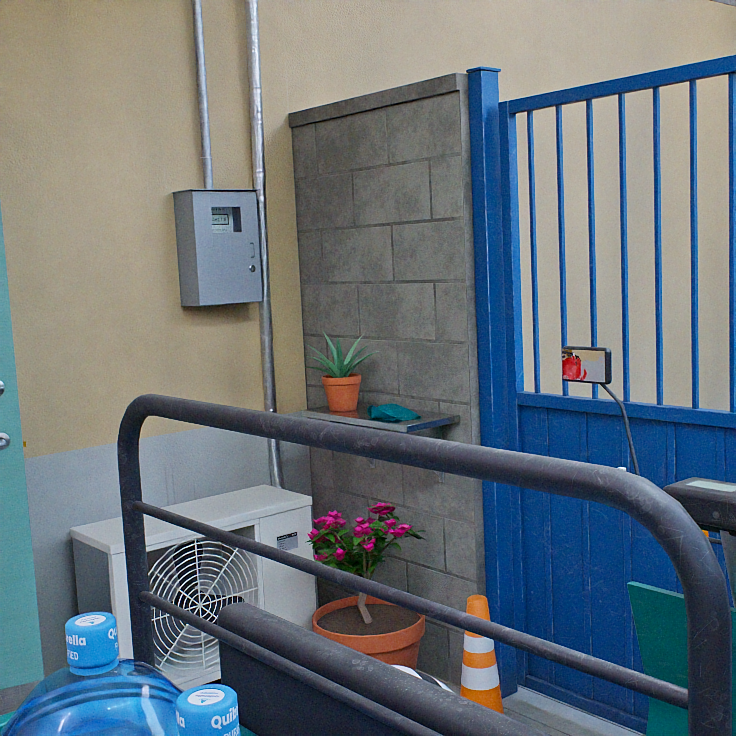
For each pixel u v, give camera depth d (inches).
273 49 144.33
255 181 142.06
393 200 131.70
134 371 132.99
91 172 127.36
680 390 219.96
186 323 137.72
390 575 141.30
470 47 170.63
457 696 41.45
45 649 127.25
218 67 138.57
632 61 201.07
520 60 179.11
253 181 142.52
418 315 130.51
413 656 126.24
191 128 136.38
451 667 133.50
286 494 137.83
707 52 218.71
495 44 174.61
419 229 128.50
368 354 135.94
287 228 147.94
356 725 44.62
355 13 153.80
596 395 114.10
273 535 132.24
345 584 42.25
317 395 149.85
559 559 121.31
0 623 116.22
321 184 143.20
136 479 57.56
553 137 186.43
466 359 124.59
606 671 31.88
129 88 130.04
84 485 129.35
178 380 137.45
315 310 147.82
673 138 212.18
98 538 120.00
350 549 128.27
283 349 148.77
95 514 130.62
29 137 121.84
